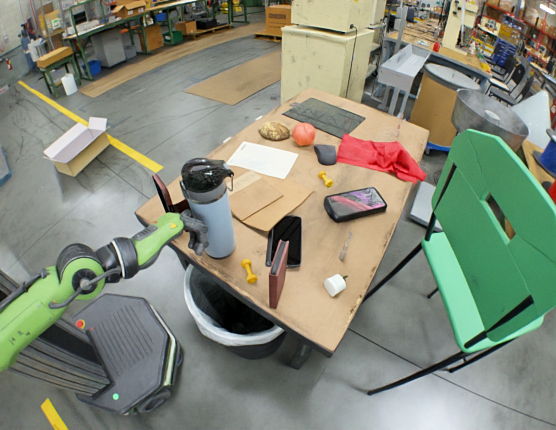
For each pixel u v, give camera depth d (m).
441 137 1.959
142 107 2.731
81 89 3.428
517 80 2.438
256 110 2.576
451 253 0.701
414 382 0.989
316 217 0.716
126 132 2.373
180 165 1.997
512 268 0.345
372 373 1.039
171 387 0.991
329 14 1.597
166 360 0.885
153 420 0.879
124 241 0.349
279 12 4.188
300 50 1.886
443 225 0.591
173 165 1.999
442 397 0.917
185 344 1.133
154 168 1.978
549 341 0.969
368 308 1.258
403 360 1.067
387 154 0.884
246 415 0.930
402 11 1.890
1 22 3.638
